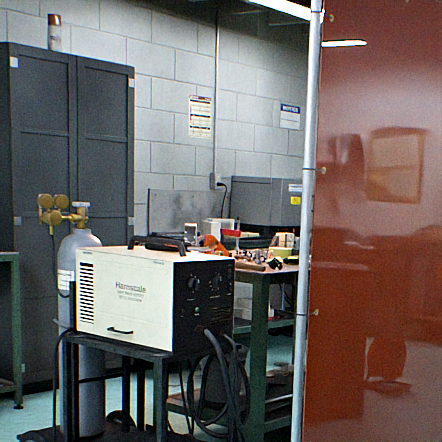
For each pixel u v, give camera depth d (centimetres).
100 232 457.6
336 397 194.7
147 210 539.9
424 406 233.1
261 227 624.9
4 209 414.3
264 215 576.8
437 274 226.5
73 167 435.3
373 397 208.9
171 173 551.8
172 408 366.2
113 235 465.3
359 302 196.2
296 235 602.5
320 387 188.5
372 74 185.2
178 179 557.8
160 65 529.1
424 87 204.7
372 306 201.3
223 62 574.6
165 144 543.3
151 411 425.8
